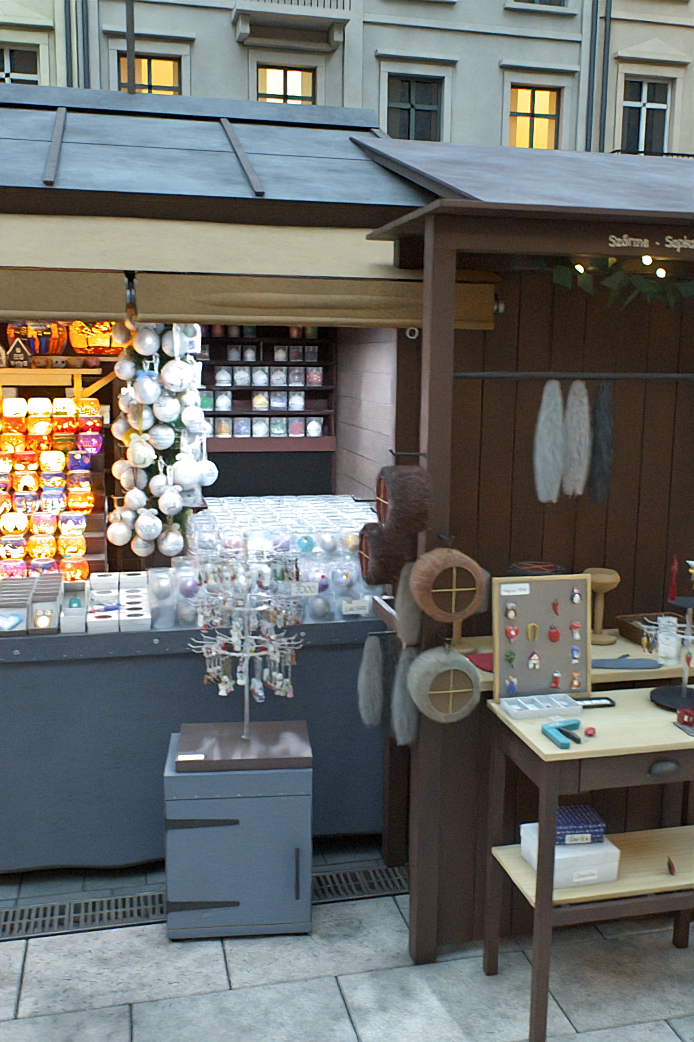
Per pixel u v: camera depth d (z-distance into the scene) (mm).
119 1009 2743
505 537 3469
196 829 2997
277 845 3034
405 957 2997
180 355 3603
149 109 4615
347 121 4844
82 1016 2712
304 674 3458
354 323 2976
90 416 4561
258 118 4724
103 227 3362
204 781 2975
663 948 3058
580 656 2841
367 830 3595
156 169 3795
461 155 4225
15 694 3236
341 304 2963
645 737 2548
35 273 2754
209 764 2986
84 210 3497
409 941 3001
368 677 2963
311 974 2909
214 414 5081
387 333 4232
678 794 3102
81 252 3018
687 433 3569
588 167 4192
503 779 2817
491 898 2870
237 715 3422
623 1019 2726
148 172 3743
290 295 2927
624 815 3068
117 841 3379
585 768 2490
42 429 4513
